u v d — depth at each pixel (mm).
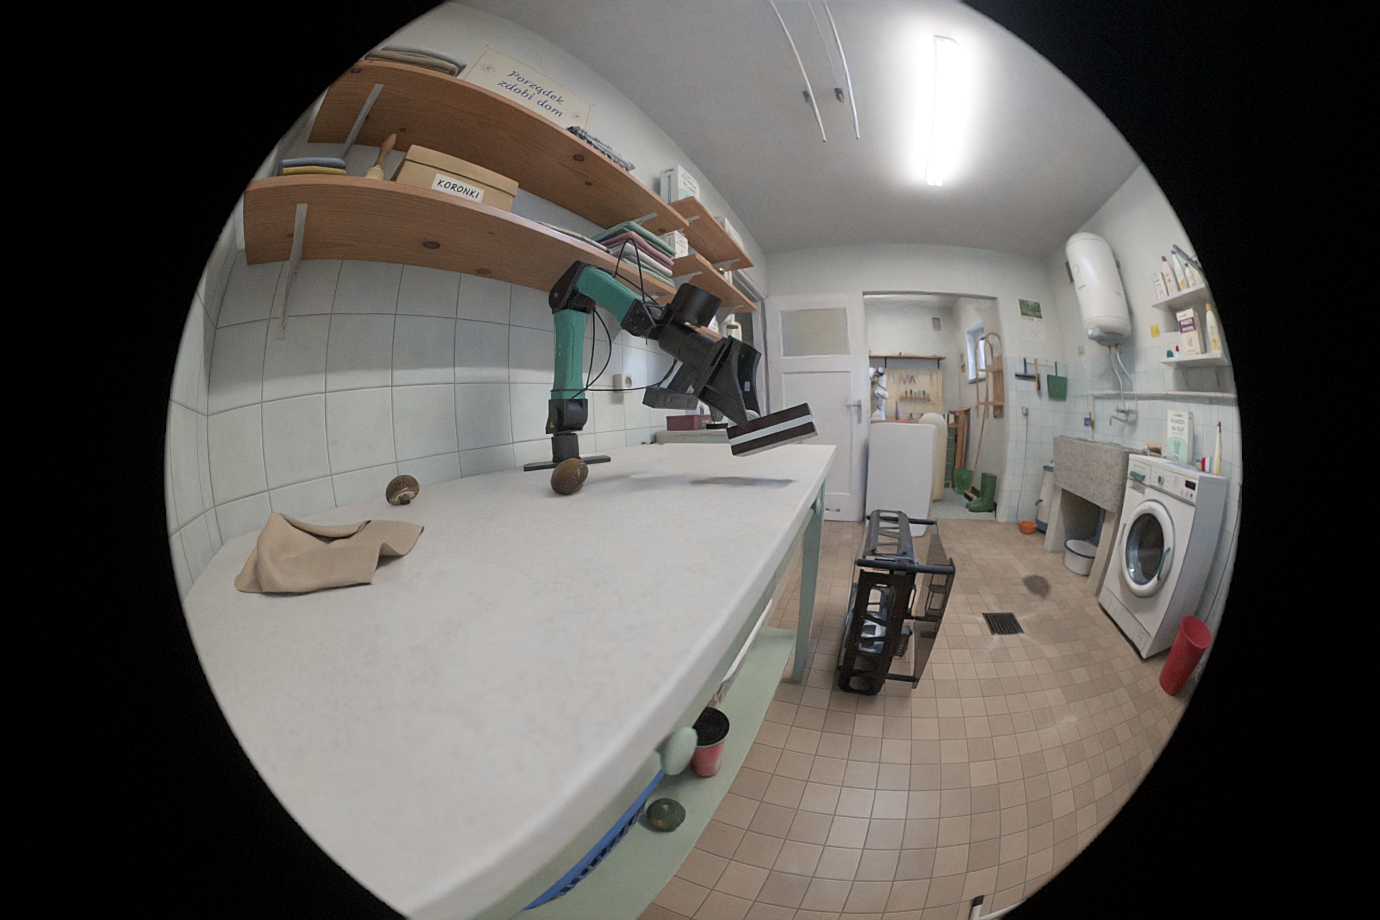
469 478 584
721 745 479
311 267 195
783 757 696
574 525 289
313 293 223
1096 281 696
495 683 93
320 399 295
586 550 231
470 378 609
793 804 525
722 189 1723
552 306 600
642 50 506
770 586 391
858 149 1131
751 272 2387
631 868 260
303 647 59
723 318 1745
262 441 179
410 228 298
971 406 3274
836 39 287
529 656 112
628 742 79
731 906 231
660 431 1265
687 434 1206
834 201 1752
